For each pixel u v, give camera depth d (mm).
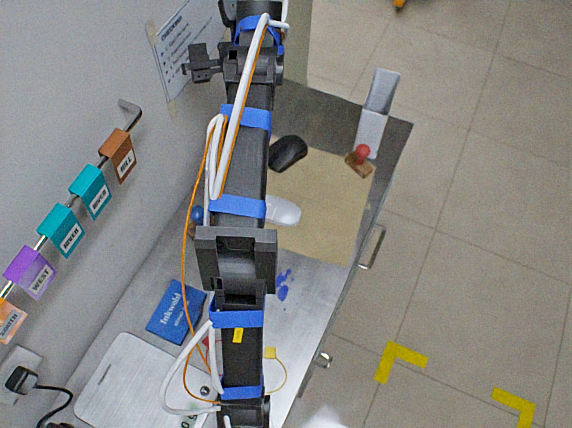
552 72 2422
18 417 735
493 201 2046
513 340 1756
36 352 716
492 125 2248
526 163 2143
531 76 2407
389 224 1995
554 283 1863
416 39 2533
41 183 585
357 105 1134
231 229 488
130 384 813
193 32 778
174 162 913
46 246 643
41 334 711
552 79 2398
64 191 634
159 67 727
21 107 506
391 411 1642
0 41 447
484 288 1856
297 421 1629
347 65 2436
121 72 648
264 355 855
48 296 692
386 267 1903
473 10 2655
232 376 634
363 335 1773
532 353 1731
